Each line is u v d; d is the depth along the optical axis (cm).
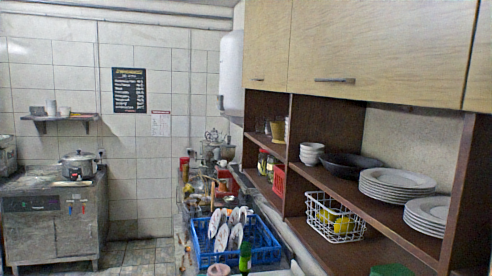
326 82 85.6
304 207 124.2
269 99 186.2
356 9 72.0
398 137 105.2
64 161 310.6
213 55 367.8
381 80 63.7
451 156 85.7
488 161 48.7
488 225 51.3
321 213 116.4
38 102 334.8
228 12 362.5
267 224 231.3
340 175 96.6
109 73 345.6
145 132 366.6
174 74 361.7
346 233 104.4
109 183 368.1
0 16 312.5
